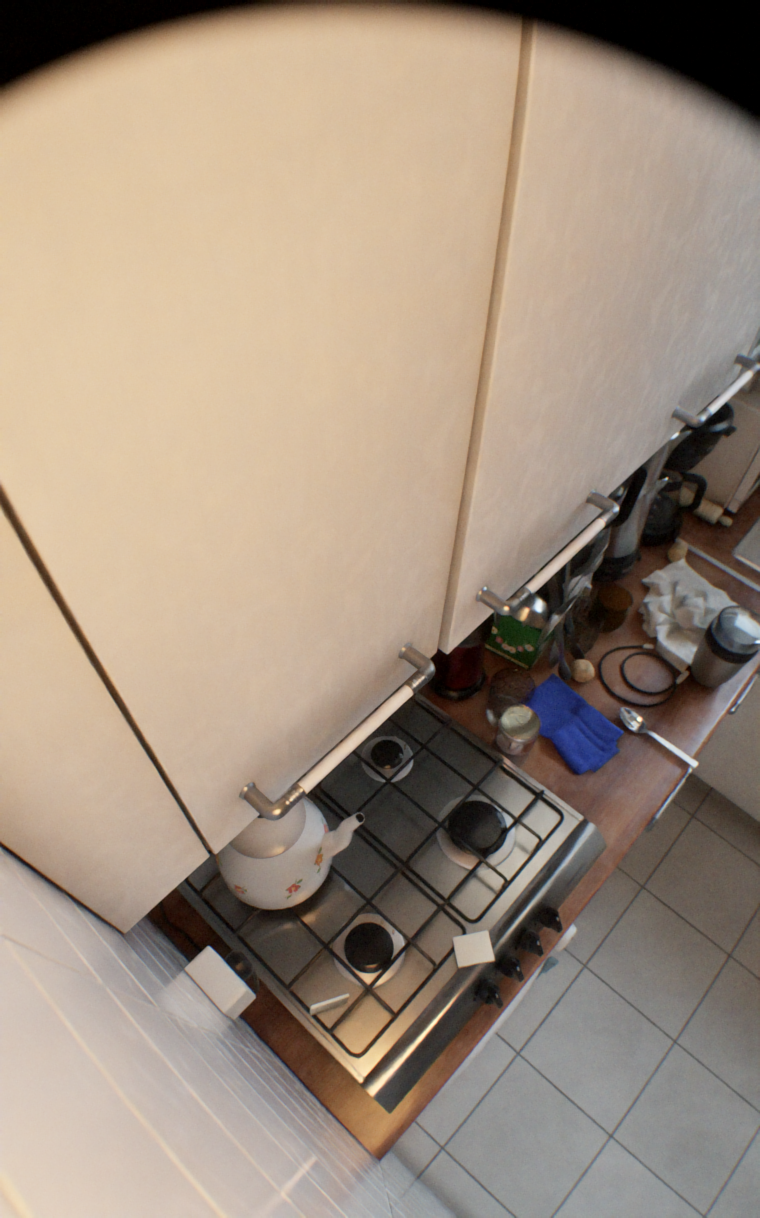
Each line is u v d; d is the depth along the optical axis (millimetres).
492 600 598
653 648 1356
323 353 288
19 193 158
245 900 991
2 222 160
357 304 283
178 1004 473
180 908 1100
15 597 251
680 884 2013
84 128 157
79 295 192
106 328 206
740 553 1503
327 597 423
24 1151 107
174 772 414
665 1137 1653
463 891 1061
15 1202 92
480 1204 1590
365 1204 421
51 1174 108
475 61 231
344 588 433
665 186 398
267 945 1022
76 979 253
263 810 496
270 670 426
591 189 342
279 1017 1010
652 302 500
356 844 1105
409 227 274
